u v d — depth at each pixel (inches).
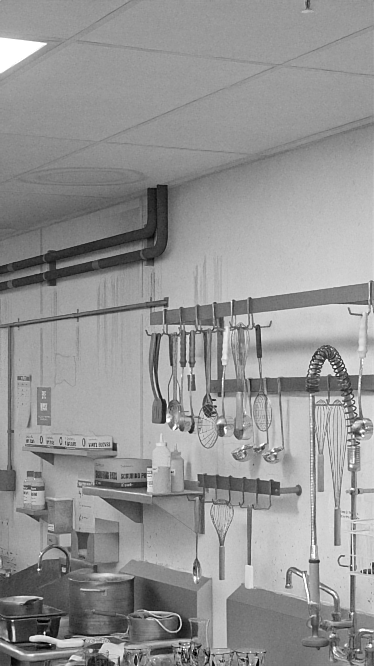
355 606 181.36
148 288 239.06
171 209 231.61
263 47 140.23
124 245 248.26
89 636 224.75
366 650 169.18
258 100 165.00
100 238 257.91
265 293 203.46
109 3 124.37
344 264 185.01
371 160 179.80
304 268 193.96
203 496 211.65
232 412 211.75
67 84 156.03
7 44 138.74
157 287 235.89
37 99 163.69
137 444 241.98
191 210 225.09
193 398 223.36
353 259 183.12
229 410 212.61
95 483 238.06
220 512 214.63
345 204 185.03
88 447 247.98
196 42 138.13
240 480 201.85
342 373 171.22
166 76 152.54
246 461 207.65
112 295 252.59
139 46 139.57
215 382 213.78
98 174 218.27
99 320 257.69
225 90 159.27
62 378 273.46
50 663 259.88
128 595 228.39
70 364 269.89
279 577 198.59
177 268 229.25
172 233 231.12
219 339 215.19
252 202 207.34
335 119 176.51
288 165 198.27
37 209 257.61
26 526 289.99
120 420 248.54
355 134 183.19
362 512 180.08
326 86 157.85
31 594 250.53
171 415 202.75
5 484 295.51
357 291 162.29
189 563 223.65
